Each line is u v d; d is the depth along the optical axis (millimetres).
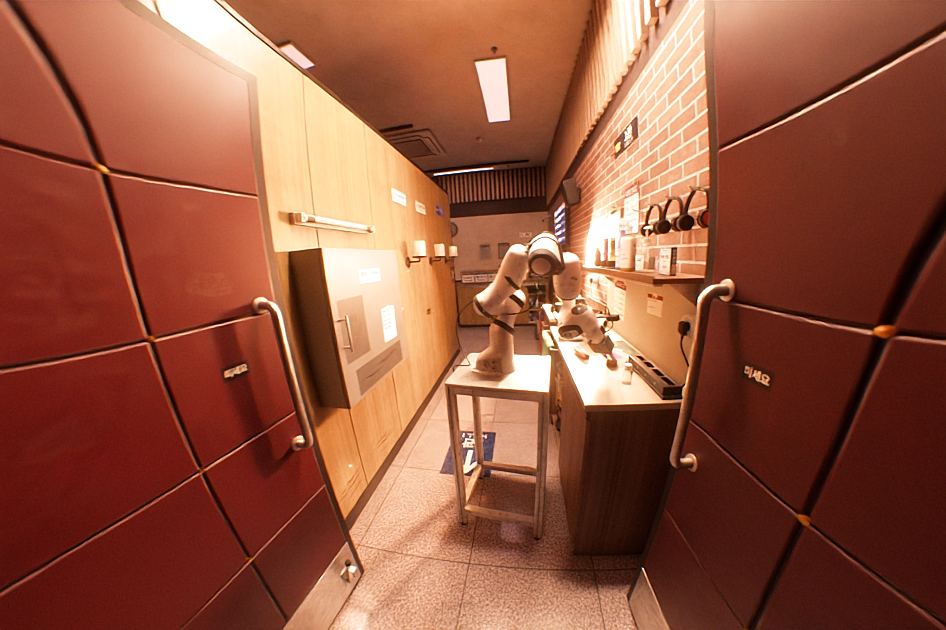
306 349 1127
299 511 787
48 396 330
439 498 1534
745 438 454
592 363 1287
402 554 1182
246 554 597
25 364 319
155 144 441
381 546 1223
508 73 2303
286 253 1024
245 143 631
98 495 367
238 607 551
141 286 435
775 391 393
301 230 1103
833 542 297
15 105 319
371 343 1363
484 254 5709
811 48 299
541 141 3928
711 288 511
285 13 1410
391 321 1591
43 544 332
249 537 609
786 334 374
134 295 426
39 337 325
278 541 693
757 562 388
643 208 1291
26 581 327
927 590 245
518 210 5405
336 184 1330
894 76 245
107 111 380
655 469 952
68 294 346
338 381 1142
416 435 2172
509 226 5507
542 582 1013
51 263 334
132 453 408
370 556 1166
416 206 2463
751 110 392
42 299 327
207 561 503
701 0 654
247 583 580
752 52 370
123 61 396
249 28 758
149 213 443
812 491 316
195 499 501
